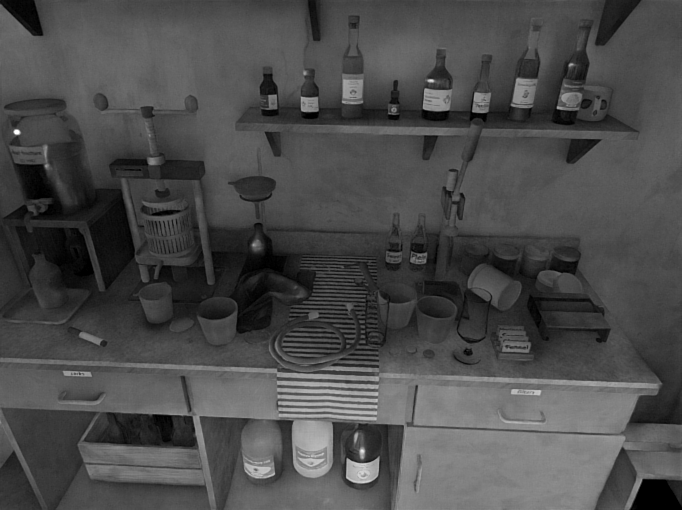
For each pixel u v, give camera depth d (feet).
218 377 4.203
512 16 4.415
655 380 3.946
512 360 4.129
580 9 4.363
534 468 4.589
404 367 4.048
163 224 4.513
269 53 4.666
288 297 4.850
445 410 4.273
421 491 4.834
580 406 4.175
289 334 4.399
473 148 3.685
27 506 5.897
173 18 4.554
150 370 4.101
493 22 4.447
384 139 5.026
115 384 4.302
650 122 4.819
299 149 5.120
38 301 4.644
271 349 4.128
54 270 4.576
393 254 5.244
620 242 5.480
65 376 4.282
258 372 4.056
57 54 4.761
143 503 5.597
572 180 5.150
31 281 4.530
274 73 4.755
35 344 4.252
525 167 5.103
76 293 4.882
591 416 4.227
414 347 4.240
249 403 4.342
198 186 4.502
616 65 4.577
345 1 4.418
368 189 5.306
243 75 4.777
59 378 4.297
